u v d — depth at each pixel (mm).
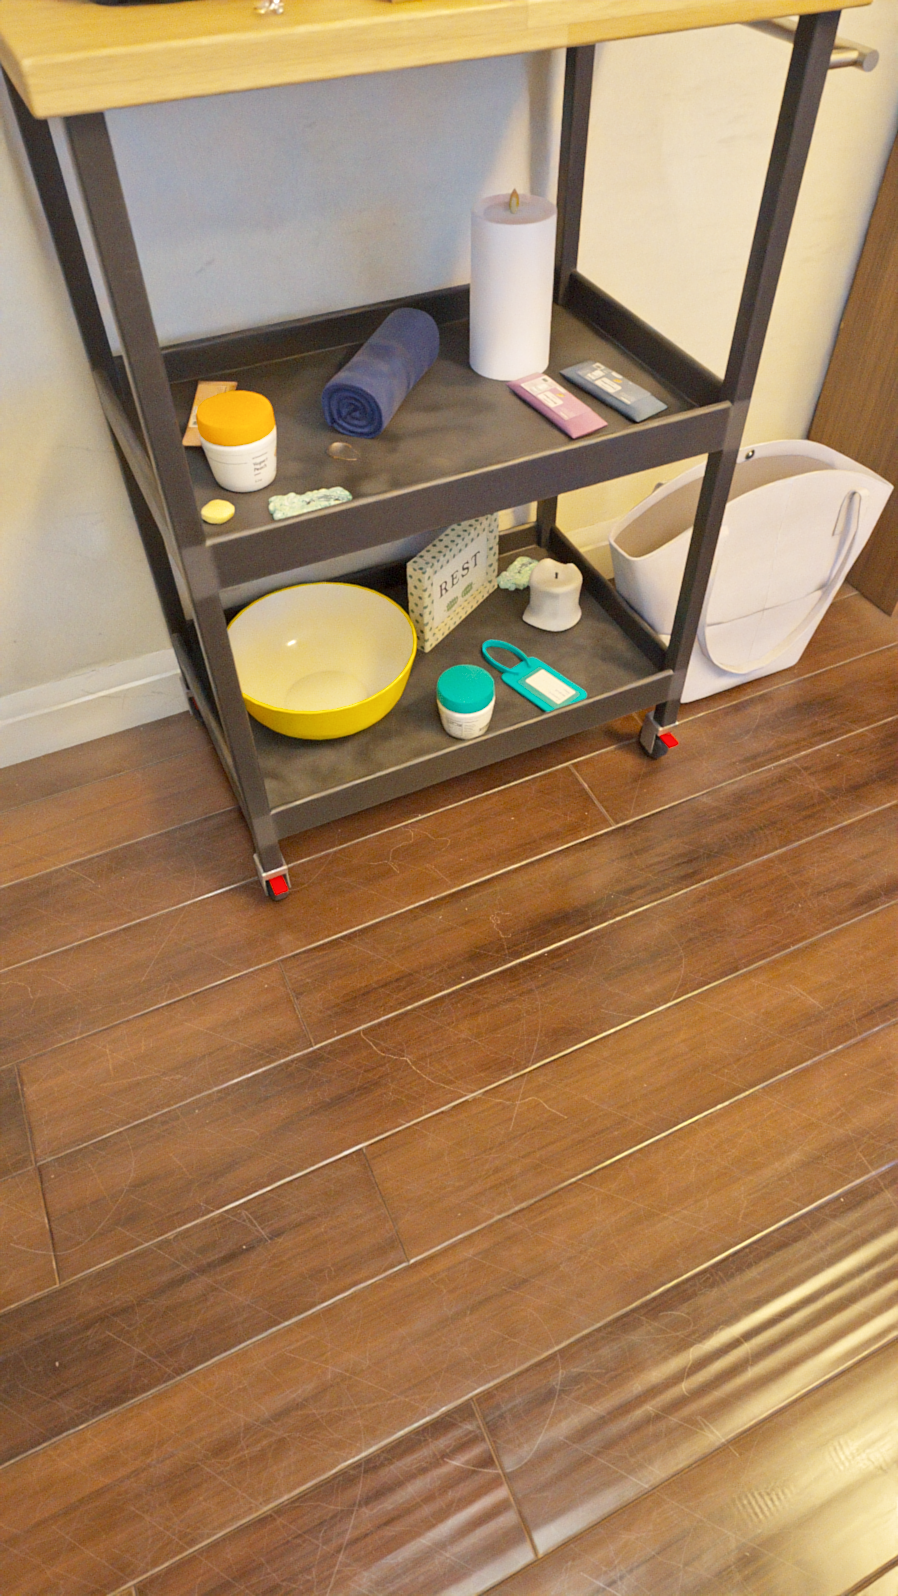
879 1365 899
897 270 1359
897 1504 832
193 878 1259
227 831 1308
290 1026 1123
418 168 1081
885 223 1352
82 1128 1047
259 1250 966
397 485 948
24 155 921
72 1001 1145
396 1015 1131
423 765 1156
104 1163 1023
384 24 609
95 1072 1088
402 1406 880
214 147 983
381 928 1208
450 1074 1084
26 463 1120
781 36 868
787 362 1512
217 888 1248
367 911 1224
